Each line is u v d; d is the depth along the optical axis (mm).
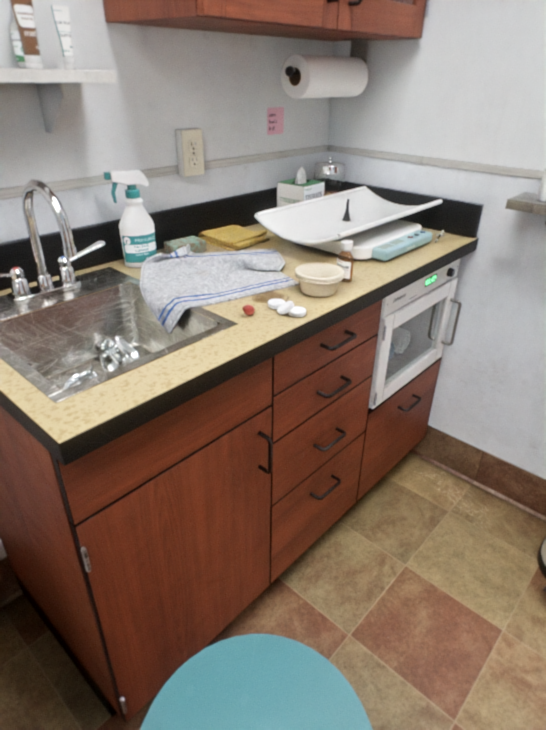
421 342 1770
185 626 1134
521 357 1603
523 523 1724
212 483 1017
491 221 1513
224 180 1505
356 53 1515
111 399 761
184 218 1421
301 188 1573
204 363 859
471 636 1376
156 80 1237
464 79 1423
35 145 1085
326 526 1541
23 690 1241
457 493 1841
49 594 1157
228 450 1018
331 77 1388
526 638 1375
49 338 1077
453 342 1683
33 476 842
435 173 1575
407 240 1387
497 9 1312
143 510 891
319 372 1180
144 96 1228
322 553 1602
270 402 1071
